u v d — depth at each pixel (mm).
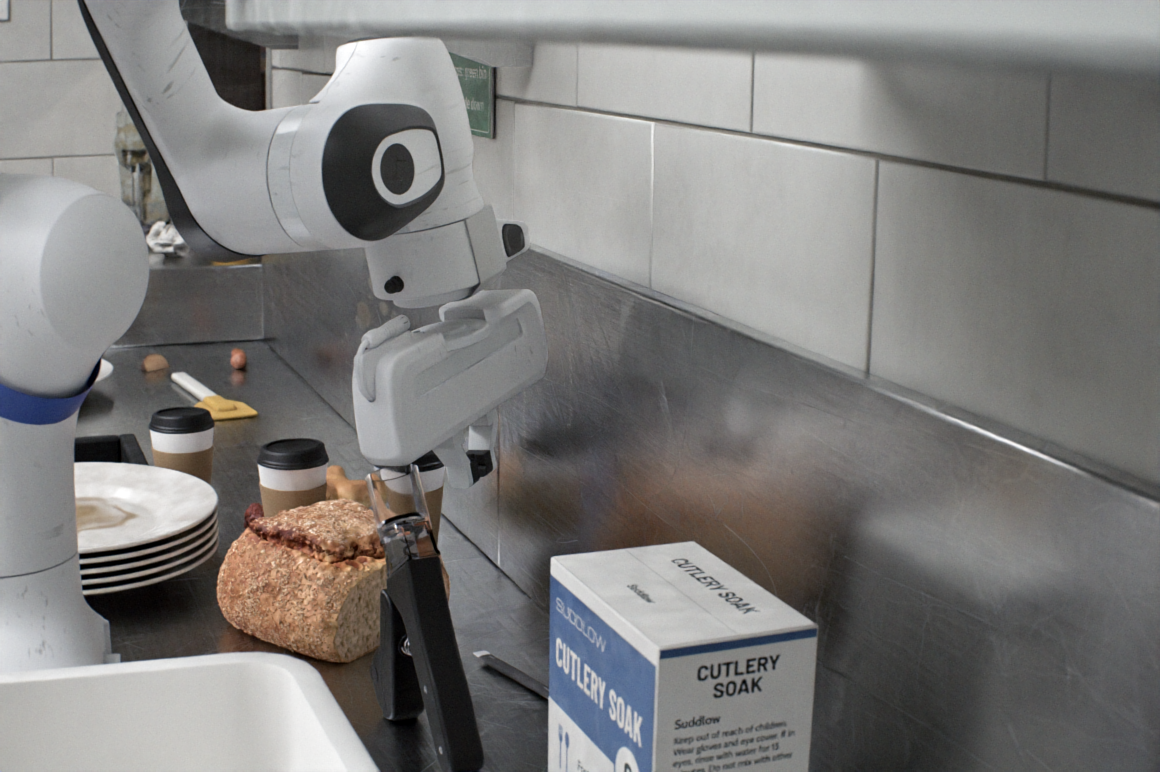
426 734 1141
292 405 2116
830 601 929
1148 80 212
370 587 1283
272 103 2481
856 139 912
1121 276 705
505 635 1335
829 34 252
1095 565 702
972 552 793
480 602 1411
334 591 1257
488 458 1204
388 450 1101
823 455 929
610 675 858
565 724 927
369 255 1138
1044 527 737
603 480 1245
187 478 1541
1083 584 710
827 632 934
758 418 1002
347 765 751
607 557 934
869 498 884
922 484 833
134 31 979
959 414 810
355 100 1042
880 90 885
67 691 838
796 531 964
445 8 436
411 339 1131
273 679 870
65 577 1024
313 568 1271
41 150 3324
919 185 855
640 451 1176
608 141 1249
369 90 1055
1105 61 191
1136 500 674
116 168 3390
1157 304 683
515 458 1434
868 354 917
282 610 1272
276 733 872
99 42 998
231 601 1308
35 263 910
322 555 1283
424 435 1120
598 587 884
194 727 865
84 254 920
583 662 894
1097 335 724
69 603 1023
